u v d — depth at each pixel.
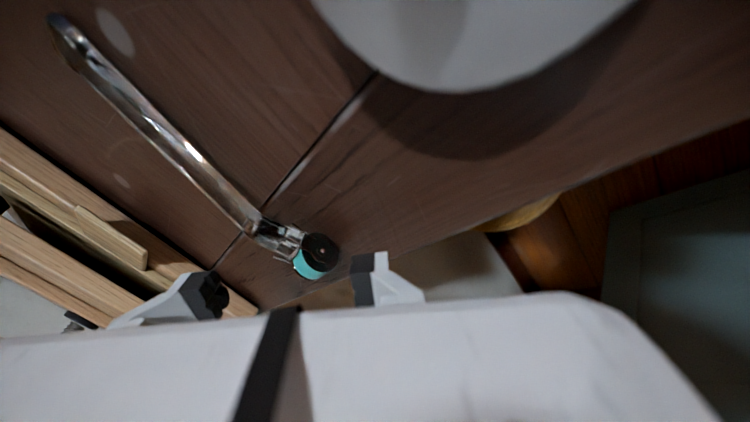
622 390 0.052
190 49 0.099
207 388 0.069
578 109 0.073
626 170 0.701
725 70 0.058
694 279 0.523
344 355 0.070
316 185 0.129
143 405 0.068
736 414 0.394
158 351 0.080
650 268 0.588
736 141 0.582
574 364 0.060
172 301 0.118
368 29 0.057
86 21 0.105
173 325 0.089
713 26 0.055
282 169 0.129
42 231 0.236
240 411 0.053
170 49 0.102
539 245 0.970
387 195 0.119
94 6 0.099
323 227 0.151
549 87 0.072
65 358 0.083
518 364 0.062
